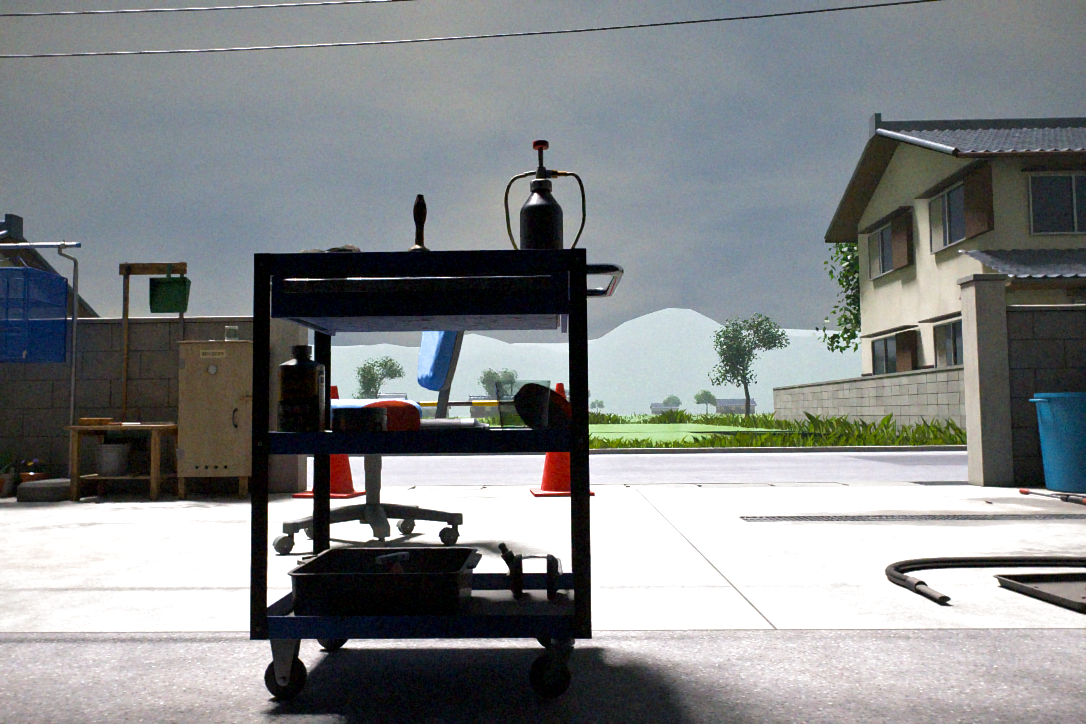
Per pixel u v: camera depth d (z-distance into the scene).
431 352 3.278
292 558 2.962
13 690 1.550
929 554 2.906
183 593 2.391
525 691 1.515
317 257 1.500
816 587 2.382
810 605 2.162
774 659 1.694
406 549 1.798
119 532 3.685
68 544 3.348
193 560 2.942
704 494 5.114
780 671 1.616
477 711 1.415
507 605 1.682
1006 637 1.839
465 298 1.483
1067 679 1.550
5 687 1.568
